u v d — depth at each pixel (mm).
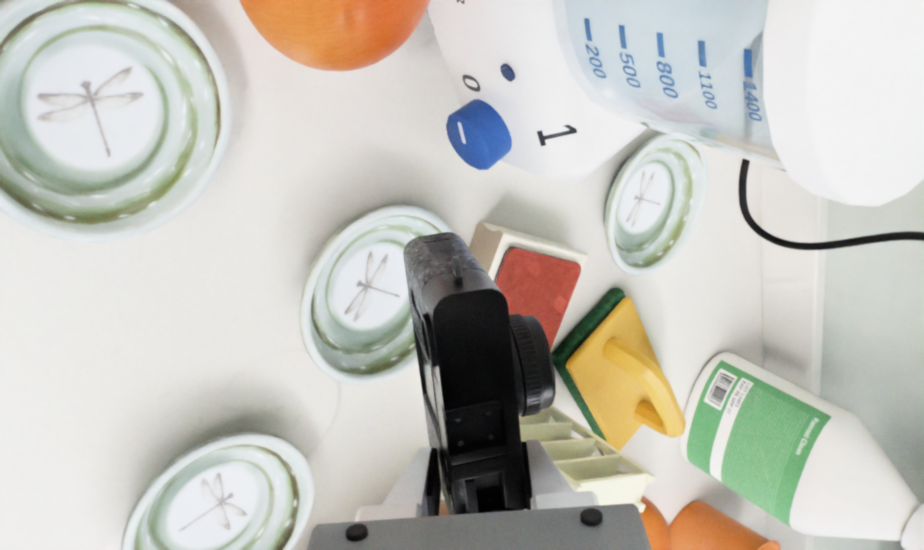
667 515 724
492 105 367
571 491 253
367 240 401
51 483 353
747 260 655
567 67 337
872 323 630
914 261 570
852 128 253
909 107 261
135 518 358
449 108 416
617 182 487
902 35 242
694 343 649
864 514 569
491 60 344
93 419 355
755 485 627
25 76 285
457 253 279
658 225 547
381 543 218
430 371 286
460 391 254
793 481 599
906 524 554
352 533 220
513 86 345
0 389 326
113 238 309
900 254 576
